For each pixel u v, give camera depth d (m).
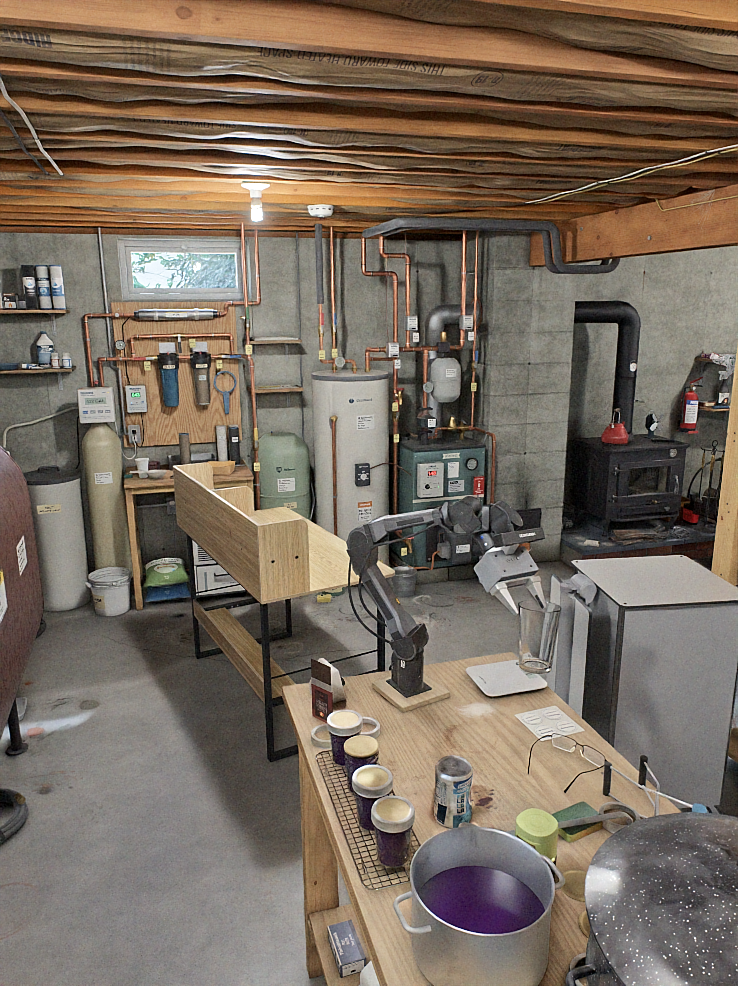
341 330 4.955
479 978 0.970
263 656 2.866
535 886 1.099
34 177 2.775
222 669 3.731
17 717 3.025
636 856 0.799
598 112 1.886
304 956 2.076
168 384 4.572
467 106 1.809
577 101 1.765
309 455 5.100
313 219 4.108
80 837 2.552
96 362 4.565
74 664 3.797
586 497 5.421
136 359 4.488
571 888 1.204
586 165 2.636
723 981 0.649
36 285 4.369
